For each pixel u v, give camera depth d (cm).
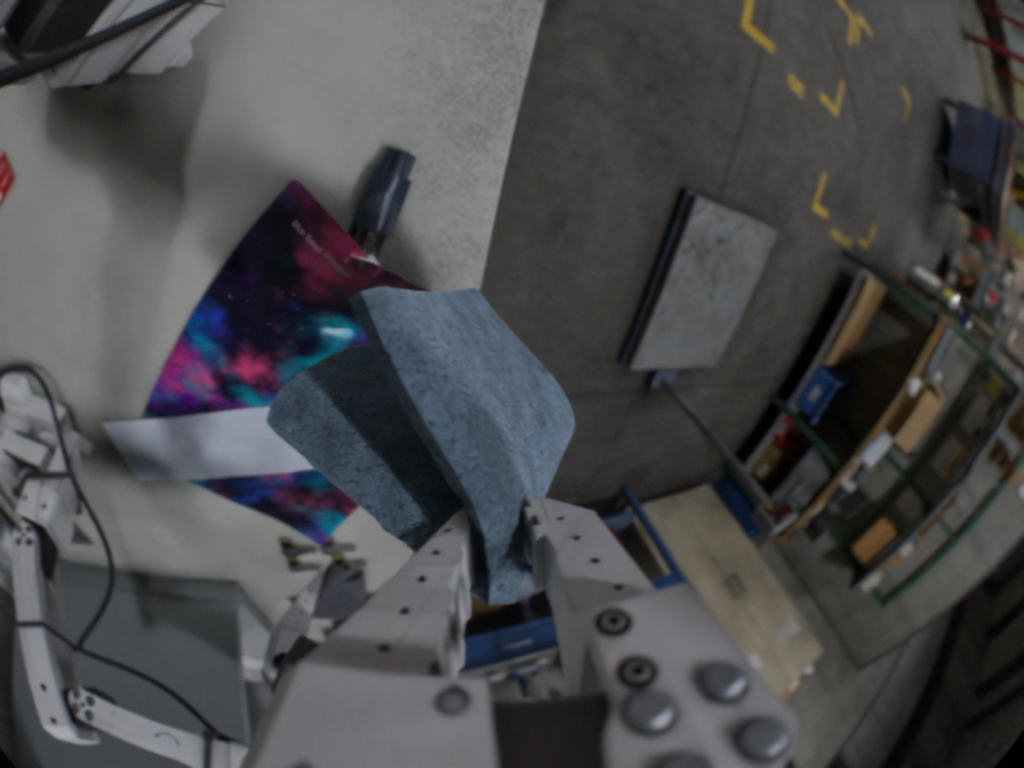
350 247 19.2
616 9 81.6
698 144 117.6
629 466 231.5
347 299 22.5
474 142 20.1
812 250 173.6
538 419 14.6
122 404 20.5
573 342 155.2
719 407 230.0
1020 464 82.9
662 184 124.2
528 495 11.1
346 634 5.3
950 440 148.7
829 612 223.0
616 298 148.8
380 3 13.5
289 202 17.4
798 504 218.9
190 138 14.0
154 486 25.7
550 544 8.1
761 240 143.2
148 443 23.0
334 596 43.3
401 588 6.7
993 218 139.5
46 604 8.2
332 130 17.1
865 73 108.3
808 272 183.5
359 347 15.7
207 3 7.4
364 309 8.3
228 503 29.8
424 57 16.2
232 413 24.7
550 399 16.7
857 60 102.7
